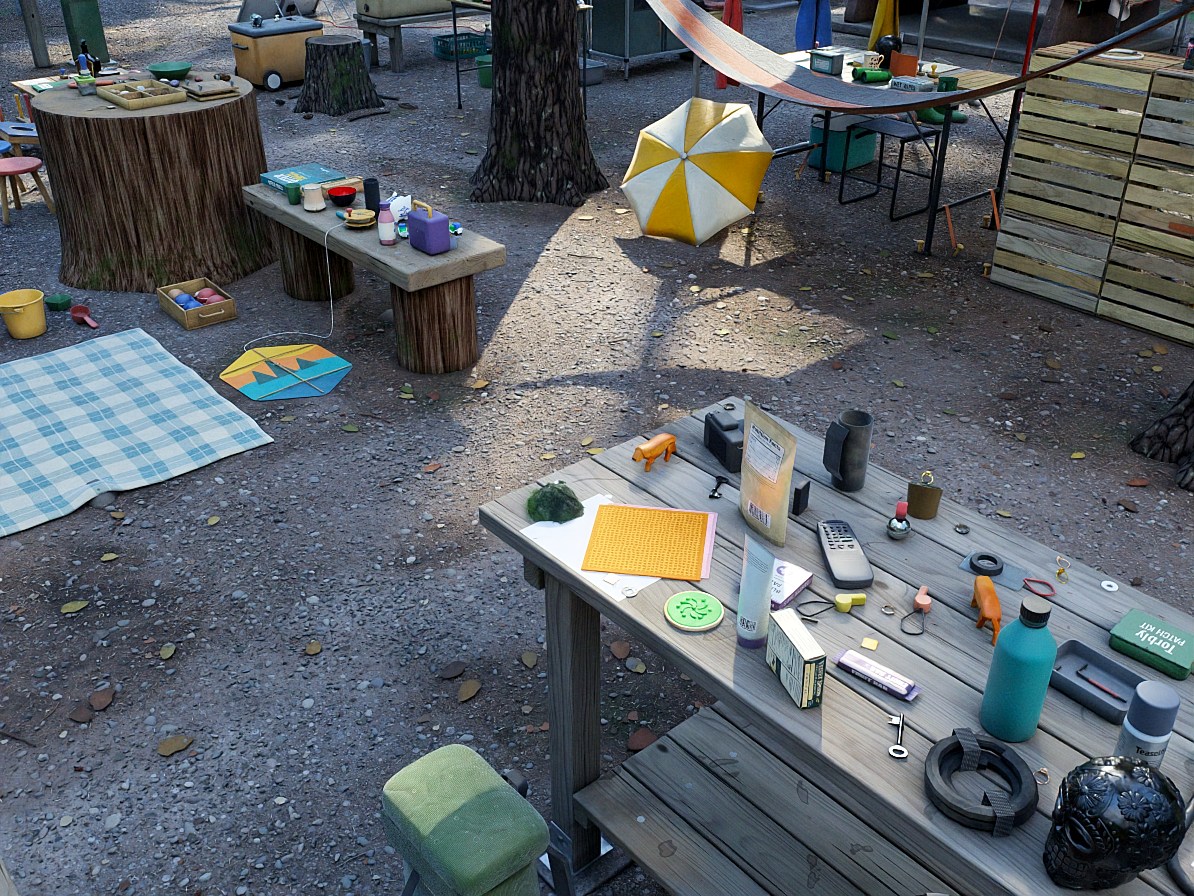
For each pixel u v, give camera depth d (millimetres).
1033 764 1412
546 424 3794
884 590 1725
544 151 5831
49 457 3582
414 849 1747
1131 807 1166
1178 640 1578
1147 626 1605
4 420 3795
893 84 5056
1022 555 1806
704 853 1950
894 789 1375
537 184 5902
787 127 7333
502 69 5696
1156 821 1163
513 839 1708
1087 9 9239
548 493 1901
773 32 10383
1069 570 1771
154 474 3491
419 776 1814
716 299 4767
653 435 2147
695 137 5299
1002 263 4848
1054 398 3983
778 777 2103
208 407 3881
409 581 3031
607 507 1917
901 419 3836
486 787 1798
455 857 1684
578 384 4065
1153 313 4467
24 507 3327
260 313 4613
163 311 4629
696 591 1709
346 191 4456
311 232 4255
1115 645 1597
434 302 3987
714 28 4929
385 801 1797
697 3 5607
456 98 8019
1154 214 4281
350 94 7630
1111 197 4529
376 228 4182
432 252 3912
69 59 9160
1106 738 1452
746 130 5299
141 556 3126
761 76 4715
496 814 1748
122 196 4623
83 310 4547
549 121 5752
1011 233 4887
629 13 8320
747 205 5232
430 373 4124
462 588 2996
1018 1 12093
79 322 4506
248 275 4985
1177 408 3574
